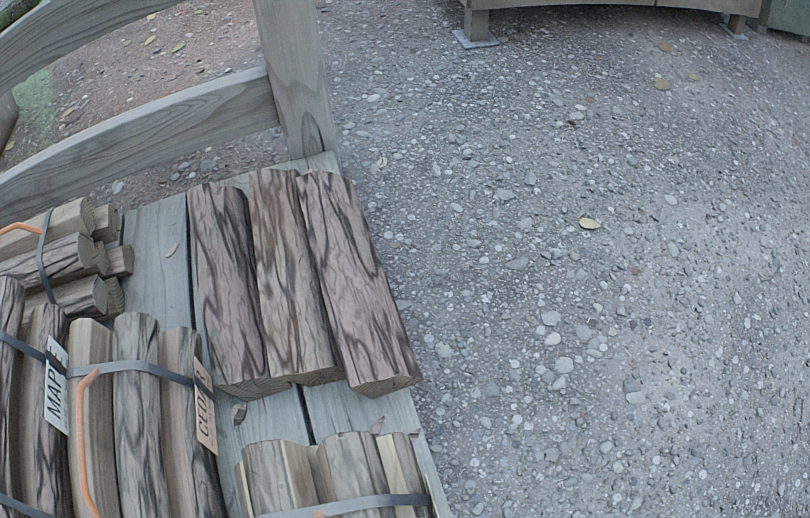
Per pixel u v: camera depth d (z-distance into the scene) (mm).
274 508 419
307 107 829
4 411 364
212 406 597
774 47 1459
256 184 797
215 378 616
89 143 740
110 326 728
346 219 760
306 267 724
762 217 949
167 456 510
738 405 721
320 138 894
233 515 571
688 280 865
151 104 760
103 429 480
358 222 781
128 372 495
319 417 650
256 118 844
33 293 663
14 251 627
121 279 779
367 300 681
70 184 788
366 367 621
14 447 396
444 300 862
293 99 807
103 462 454
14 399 437
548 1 1170
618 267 886
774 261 882
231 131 847
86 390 481
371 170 1031
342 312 664
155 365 522
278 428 641
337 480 437
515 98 1157
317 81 793
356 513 416
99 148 759
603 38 1338
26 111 1336
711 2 1242
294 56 739
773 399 710
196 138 831
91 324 531
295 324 662
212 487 510
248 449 453
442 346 814
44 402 429
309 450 513
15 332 435
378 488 440
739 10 1280
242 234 773
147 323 543
